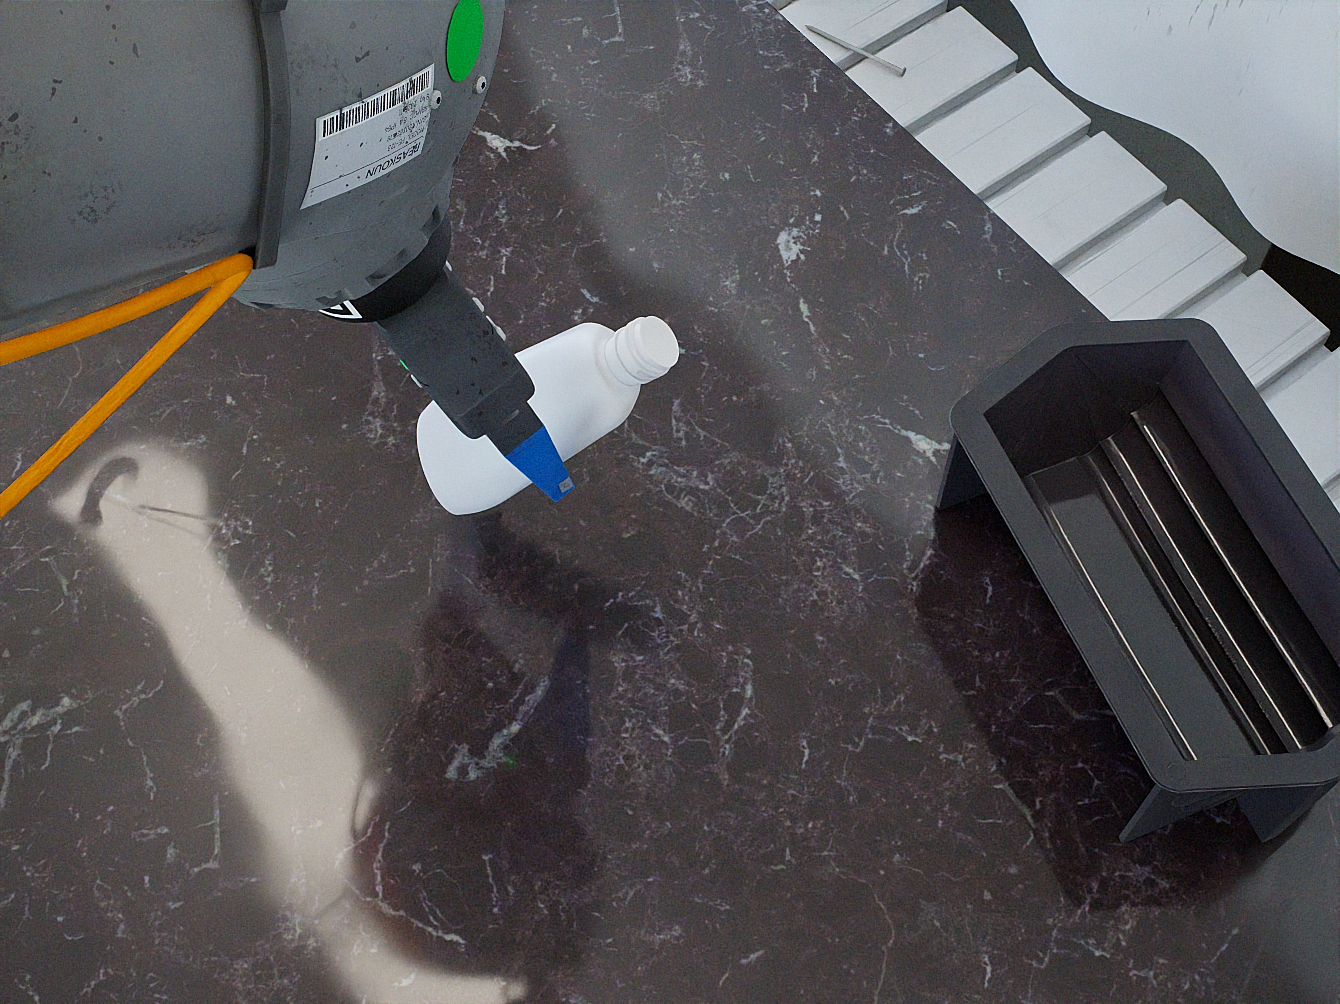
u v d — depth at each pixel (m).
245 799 0.715
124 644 0.750
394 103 0.384
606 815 0.711
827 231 0.862
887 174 0.880
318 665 0.745
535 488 0.788
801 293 0.843
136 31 0.323
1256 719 0.725
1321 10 0.750
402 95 0.386
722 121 0.898
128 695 0.738
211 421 0.806
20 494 0.392
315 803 0.714
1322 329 0.834
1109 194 0.875
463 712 0.734
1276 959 0.681
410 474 0.792
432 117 0.404
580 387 0.673
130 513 0.782
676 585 0.764
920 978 0.678
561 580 0.765
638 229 0.862
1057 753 0.724
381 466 0.794
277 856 0.702
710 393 0.814
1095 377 0.750
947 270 0.850
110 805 0.713
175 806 0.713
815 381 0.817
